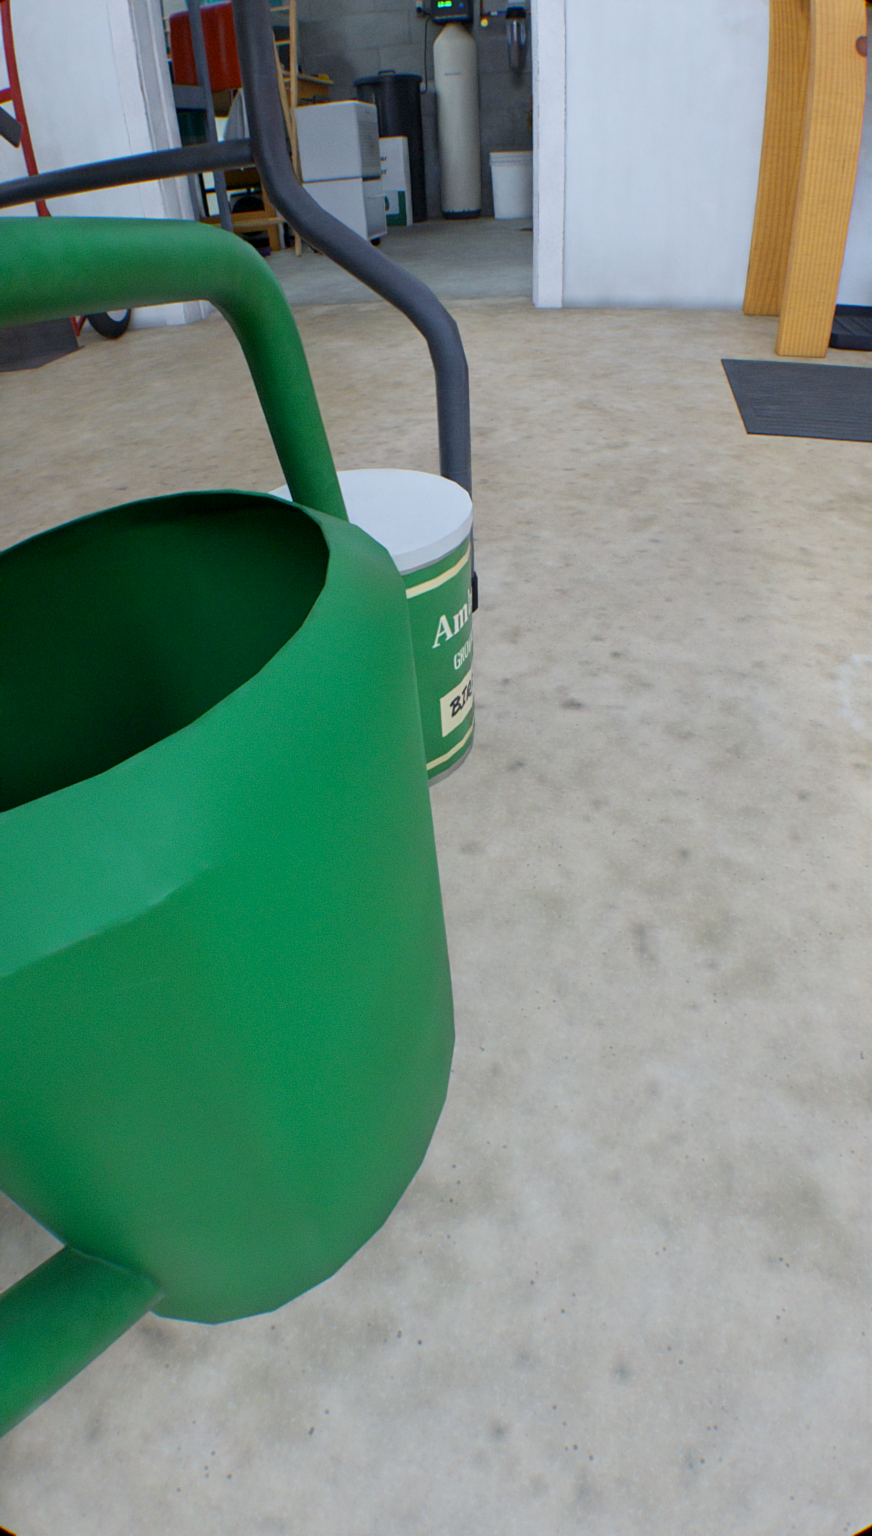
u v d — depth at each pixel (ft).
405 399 3.826
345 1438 0.755
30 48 4.898
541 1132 1.018
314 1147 0.705
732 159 4.818
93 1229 0.632
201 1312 0.804
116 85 5.089
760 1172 0.952
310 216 1.524
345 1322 0.850
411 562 1.223
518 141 13.842
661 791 1.516
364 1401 0.784
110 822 0.443
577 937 1.260
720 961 1.207
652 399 3.619
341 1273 0.894
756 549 2.314
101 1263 0.690
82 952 0.424
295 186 1.501
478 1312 0.852
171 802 0.461
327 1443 0.751
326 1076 0.665
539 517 2.579
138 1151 0.551
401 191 13.224
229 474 3.112
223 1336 0.840
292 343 0.825
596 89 4.695
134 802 0.452
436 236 11.449
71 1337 0.607
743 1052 1.085
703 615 2.026
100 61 4.967
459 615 1.385
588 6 4.339
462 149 13.408
